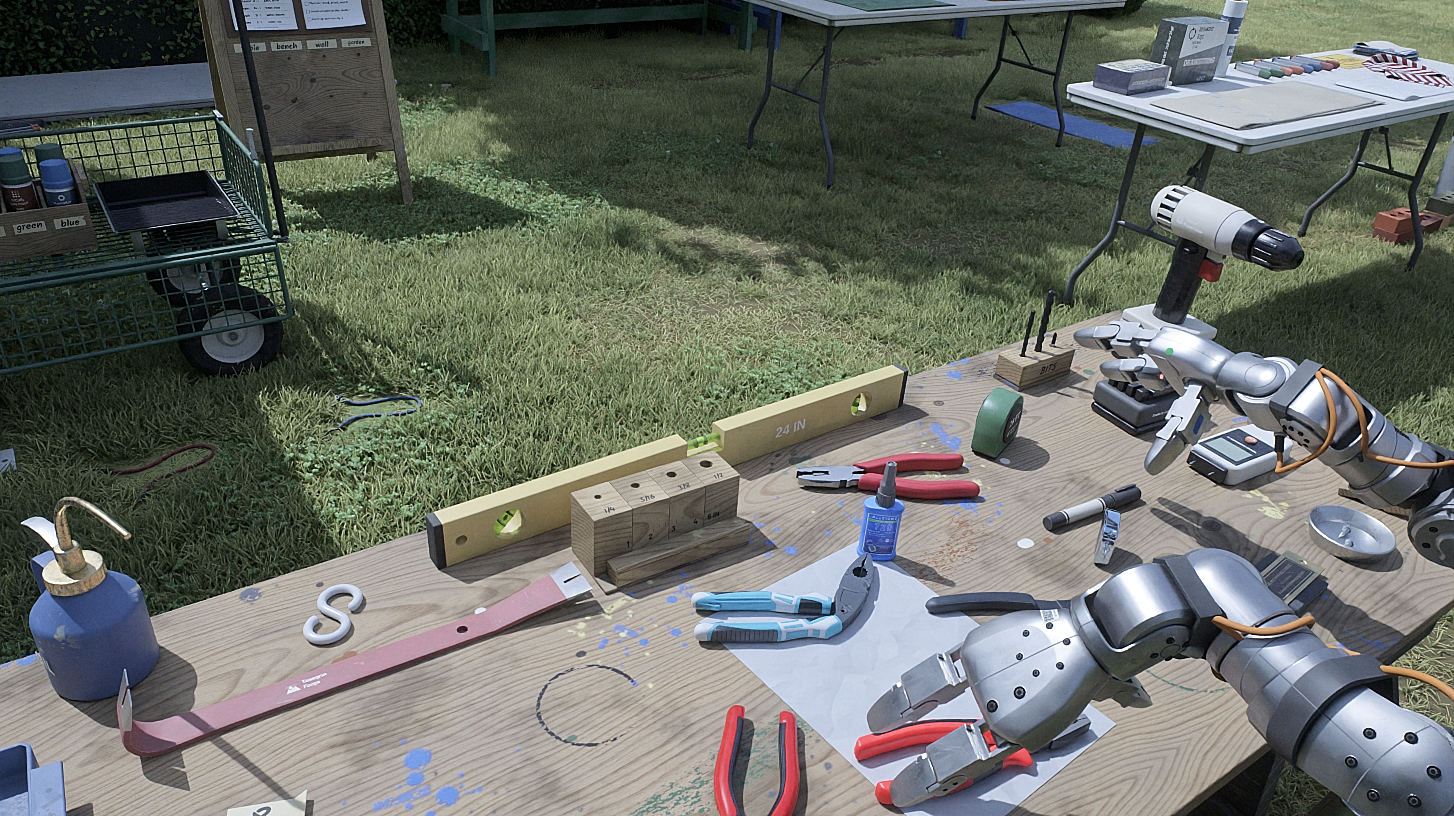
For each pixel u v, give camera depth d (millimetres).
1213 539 1070
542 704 821
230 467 2299
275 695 804
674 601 936
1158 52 3110
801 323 3180
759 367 2935
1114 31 8096
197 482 2263
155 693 806
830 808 752
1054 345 1358
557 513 1009
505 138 4605
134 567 1995
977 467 1162
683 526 987
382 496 2247
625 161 4496
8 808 706
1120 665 641
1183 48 3049
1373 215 4431
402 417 2495
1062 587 987
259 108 2671
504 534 990
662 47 6437
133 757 753
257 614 889
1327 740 566
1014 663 673
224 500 2222
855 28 7523
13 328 2795
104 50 5197
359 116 3679
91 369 2618
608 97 5361
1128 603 639
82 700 791
